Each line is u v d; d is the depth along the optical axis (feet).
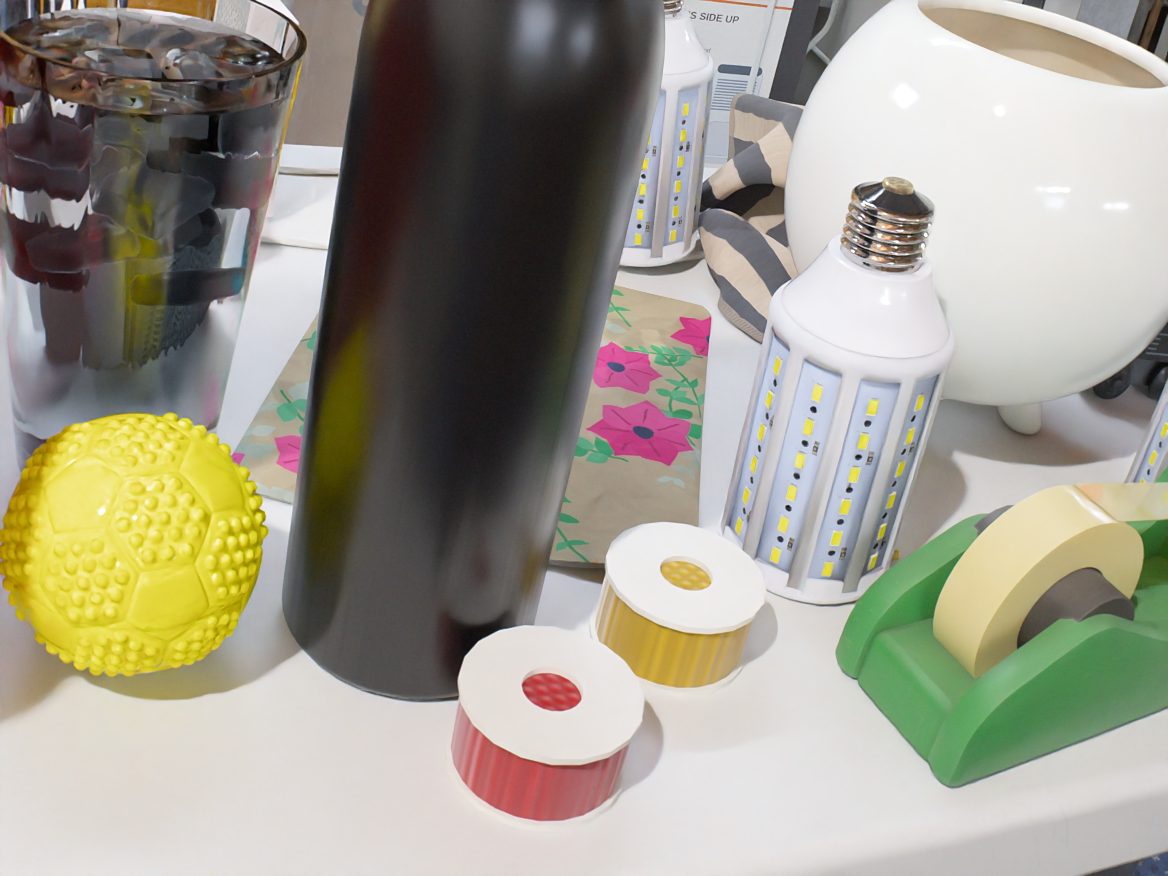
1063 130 1.505
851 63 1.676
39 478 1.071
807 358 1.354
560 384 1.110
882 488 1.391
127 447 1.084
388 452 1.093
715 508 1.571
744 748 1.225
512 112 0.987
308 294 1.818
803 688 1.317
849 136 1.619
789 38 7.611
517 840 1.073
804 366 1.366
